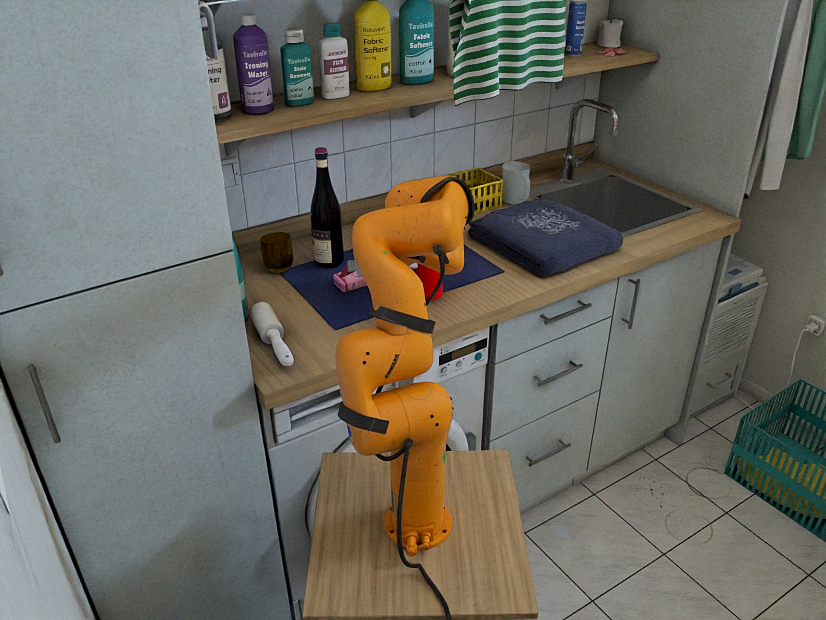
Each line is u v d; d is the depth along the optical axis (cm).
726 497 237.6
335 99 176.2
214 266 128.9
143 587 153.5
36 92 101.0
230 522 158.8
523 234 189.0
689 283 217.3
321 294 175.0
